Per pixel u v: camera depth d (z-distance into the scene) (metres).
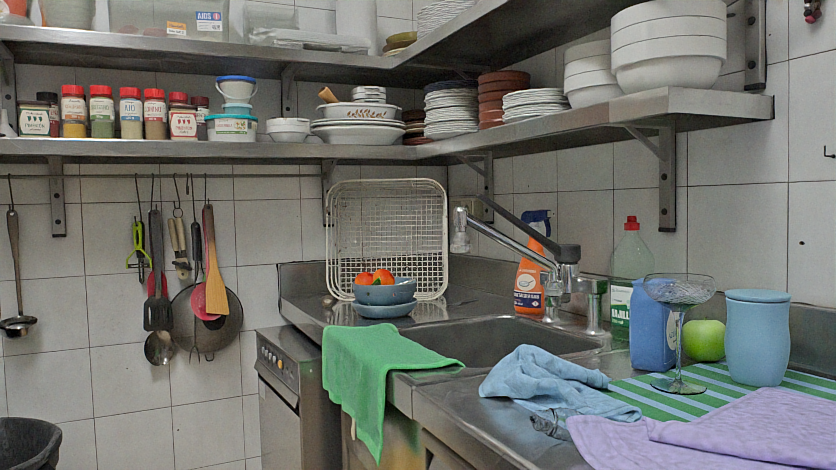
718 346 0.959
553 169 1.518
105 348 1.618
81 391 1.596
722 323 0.981
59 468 1.579
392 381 0.968
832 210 0.892
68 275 1.572
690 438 0.635
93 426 1.612
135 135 1.432
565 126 1.083
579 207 1.432
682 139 1.144
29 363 1.540
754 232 1.013
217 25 1.498
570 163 1.455
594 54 1.106
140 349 1.657
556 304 1.273
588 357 1.039
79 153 1.331
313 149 1.568
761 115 0.959
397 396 0.950
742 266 1.037
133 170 1.631
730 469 0.585
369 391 1.059
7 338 1.448
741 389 0.840
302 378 1.364
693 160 1.122
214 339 1.652
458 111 1.583
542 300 1.462
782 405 0.760
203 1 1.648
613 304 1.192
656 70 0.925
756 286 1.014
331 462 1.409
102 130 1.394
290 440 1.449
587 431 0.652
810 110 0.915
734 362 0.861
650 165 1.221
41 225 1.540
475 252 1.906
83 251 1.586
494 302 1.666
